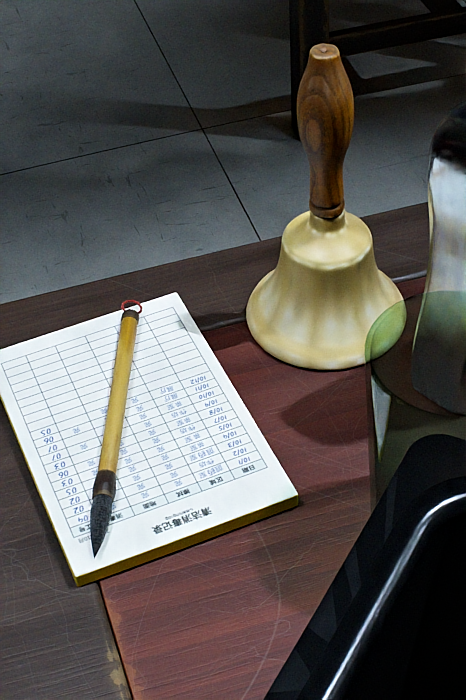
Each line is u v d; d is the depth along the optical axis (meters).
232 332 0.622
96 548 0.512
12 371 0.597
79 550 0.518
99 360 0.600
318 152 0.540
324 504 0.541
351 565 0.333
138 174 1.932
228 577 0.516
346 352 0.596
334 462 0.558
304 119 0.530
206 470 0.546
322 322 0.593
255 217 1.839
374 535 0.340
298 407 0.584
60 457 0.556
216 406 0.574
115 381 0.578
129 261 1.782
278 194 1.876
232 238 1.807
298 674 0.310
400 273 0.646
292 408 0.583
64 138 2.016
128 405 0.577
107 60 2.186
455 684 0.419
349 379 0.595
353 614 0.322
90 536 0.523
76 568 0.512
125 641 0.496
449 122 0.475
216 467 0.547
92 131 2.026
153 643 0.495
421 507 0.346
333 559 0.520
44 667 0.488
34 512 0.546
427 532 0.342
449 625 0.391
